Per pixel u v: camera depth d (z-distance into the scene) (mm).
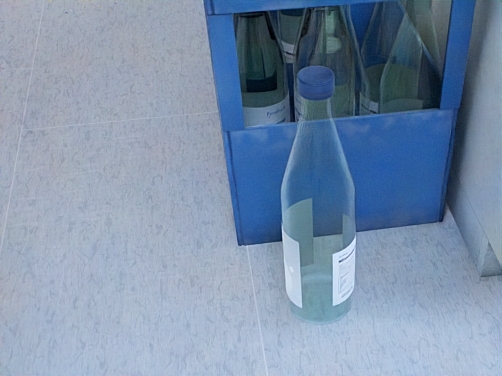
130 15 1326
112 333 815
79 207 961
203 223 942
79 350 798
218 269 886
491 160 791
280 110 894
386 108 894
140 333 815
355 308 845
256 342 809
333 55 772
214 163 1029
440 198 917
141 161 1030
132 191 985
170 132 1079
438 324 830
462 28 749
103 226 936
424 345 809
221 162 1031
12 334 812
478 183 842
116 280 871
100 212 955
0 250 903
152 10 1341
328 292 862
